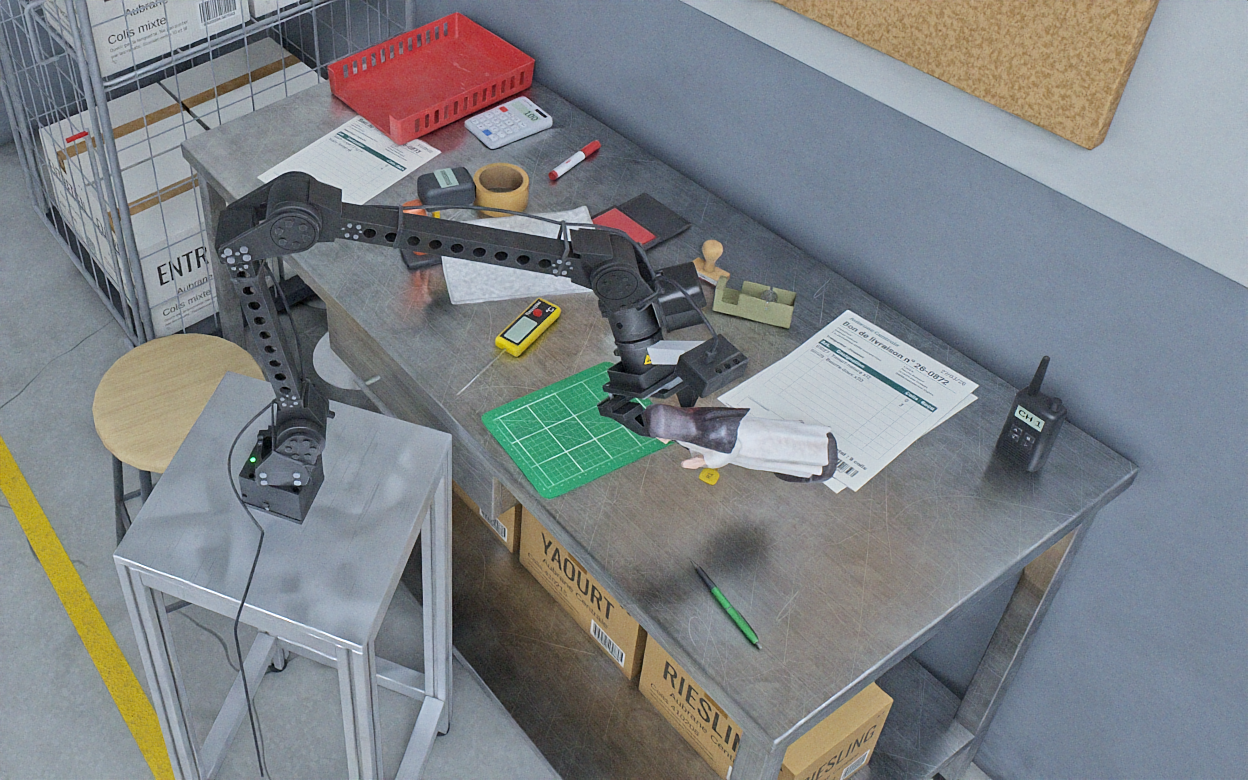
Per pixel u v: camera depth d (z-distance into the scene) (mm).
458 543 2475
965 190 1776
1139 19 1445
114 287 3205
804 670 1496
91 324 3388
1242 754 1732
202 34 2633
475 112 2485
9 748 2447
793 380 1848
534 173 2310
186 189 3012
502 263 1489
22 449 3059
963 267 1831
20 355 3323
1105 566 1813
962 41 1658
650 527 1678
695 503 1700
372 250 2189
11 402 3189
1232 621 1667
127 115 3299
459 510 2537
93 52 2453
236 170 2420
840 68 1891
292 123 2525
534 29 2536
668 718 2138
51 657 2595
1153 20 1461
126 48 2552
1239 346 1517
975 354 1872
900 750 2062
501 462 1791
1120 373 1672
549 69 2544
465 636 2313
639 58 2286
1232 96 1416
